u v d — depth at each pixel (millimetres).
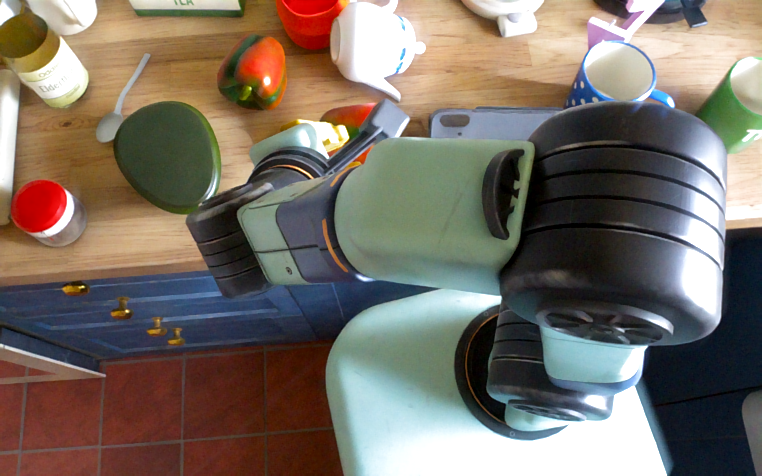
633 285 172
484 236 202
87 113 735
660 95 654
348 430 498
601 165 187
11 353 1064
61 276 681
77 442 1462
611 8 783
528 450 493
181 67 758
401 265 228
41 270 667
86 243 678
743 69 676
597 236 179
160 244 678
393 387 509
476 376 513
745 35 783
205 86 748
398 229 214
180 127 668
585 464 490
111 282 845
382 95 746
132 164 652
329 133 524
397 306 535
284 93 746
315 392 1508
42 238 645
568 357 303
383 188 223
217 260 318
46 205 626
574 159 194
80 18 716
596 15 790
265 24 781
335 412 508
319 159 412
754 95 705
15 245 676
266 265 297
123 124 660
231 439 1469
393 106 408
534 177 205
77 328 1093
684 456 1157
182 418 1487
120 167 662
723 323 982
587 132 195
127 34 775
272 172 383
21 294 864
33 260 670
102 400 1499
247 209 294
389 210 218
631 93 703
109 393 1504
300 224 262
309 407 1496
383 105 405
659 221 177
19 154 715
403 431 497
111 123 728
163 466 1448
